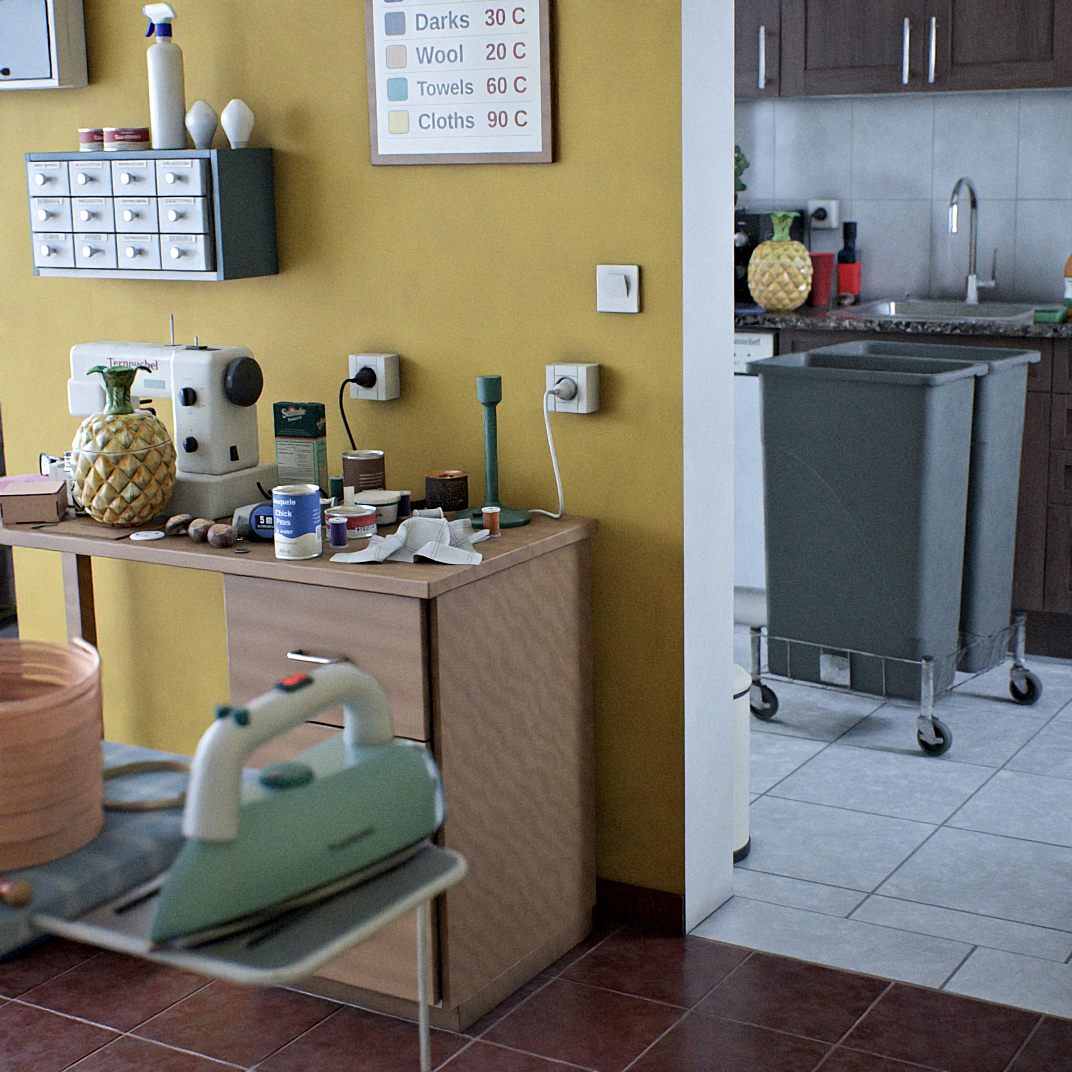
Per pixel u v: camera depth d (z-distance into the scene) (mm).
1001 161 5338
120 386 3168
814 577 4394
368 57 3325
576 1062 2897
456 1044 2963
